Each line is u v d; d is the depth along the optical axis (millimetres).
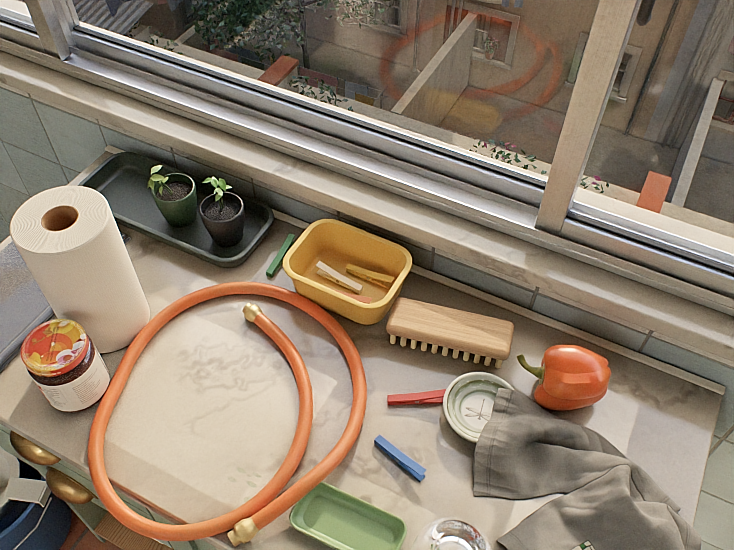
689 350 869
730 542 1129
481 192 946
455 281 982
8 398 869
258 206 1045
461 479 805
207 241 1030
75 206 800
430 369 897
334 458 789
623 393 876
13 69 1153
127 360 884
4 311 942
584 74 720
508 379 889
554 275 880
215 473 808
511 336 883
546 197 860
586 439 818
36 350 792
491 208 938
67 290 804
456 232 926
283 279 990
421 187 963
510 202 934
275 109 1035
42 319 932
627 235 853
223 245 1019
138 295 898
